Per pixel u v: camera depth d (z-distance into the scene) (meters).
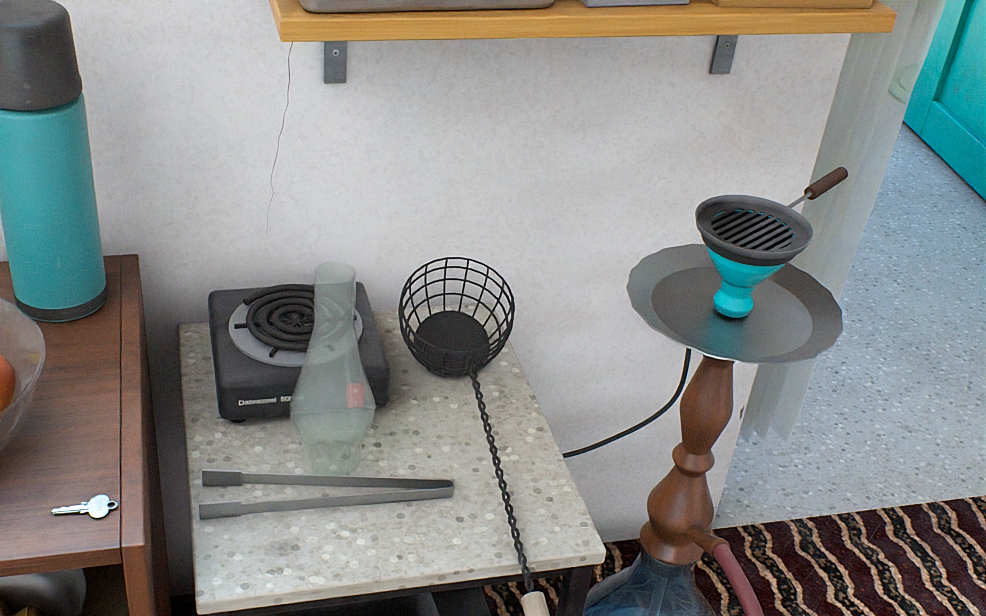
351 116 1.075
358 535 0.913
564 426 1.370
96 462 0.845
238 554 0.887
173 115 1.034
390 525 0.925
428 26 0.871
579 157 1.159
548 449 1.016
